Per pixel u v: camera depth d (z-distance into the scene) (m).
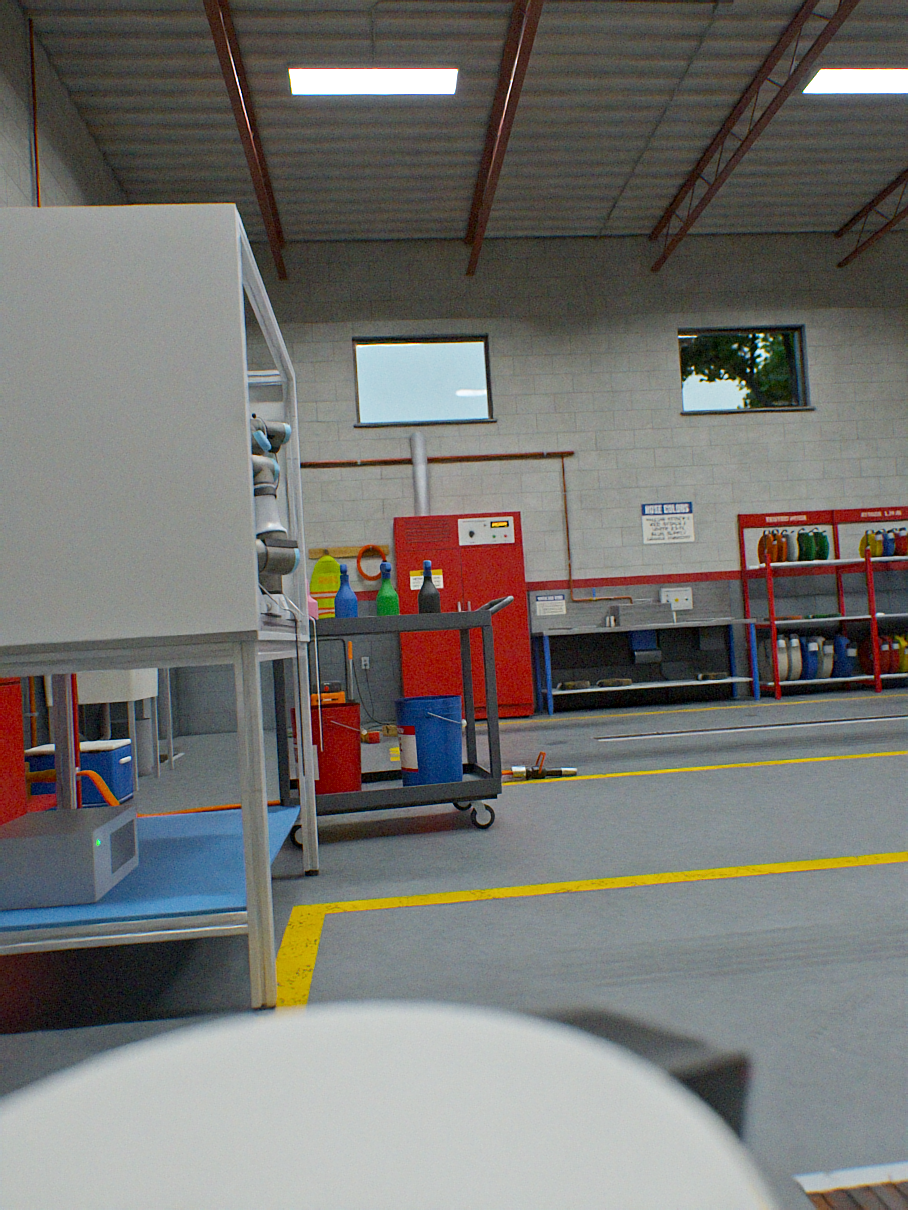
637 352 8.904
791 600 8.951
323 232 8.493
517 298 8.810
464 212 8.243
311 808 2.910
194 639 1.818
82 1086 0.345
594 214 8.394
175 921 1.803
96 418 1.814
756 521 8.929
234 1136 0.295
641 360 8.904
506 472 8.729
